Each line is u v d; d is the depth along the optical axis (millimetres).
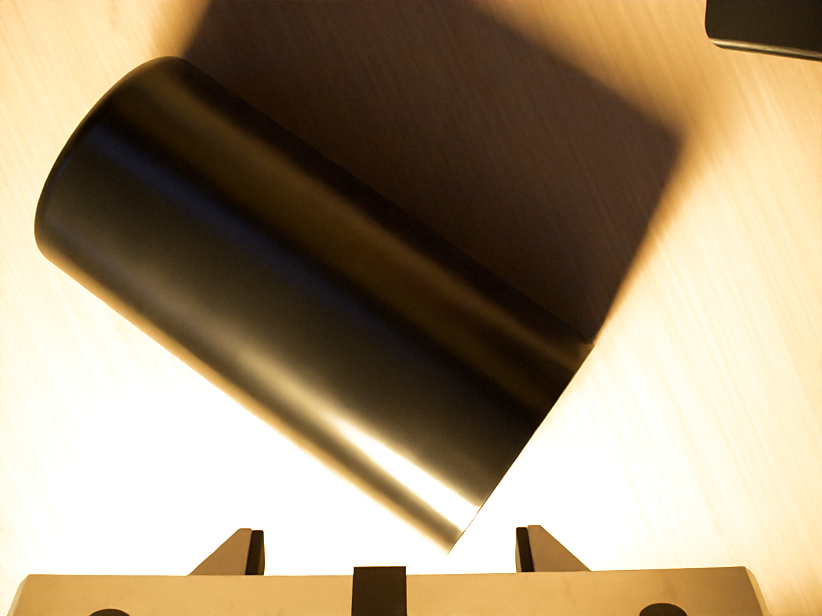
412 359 316
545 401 315
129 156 325
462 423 314
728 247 341
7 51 386
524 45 344
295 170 330
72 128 386
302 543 398
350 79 359
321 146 366
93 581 200
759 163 334
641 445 361
